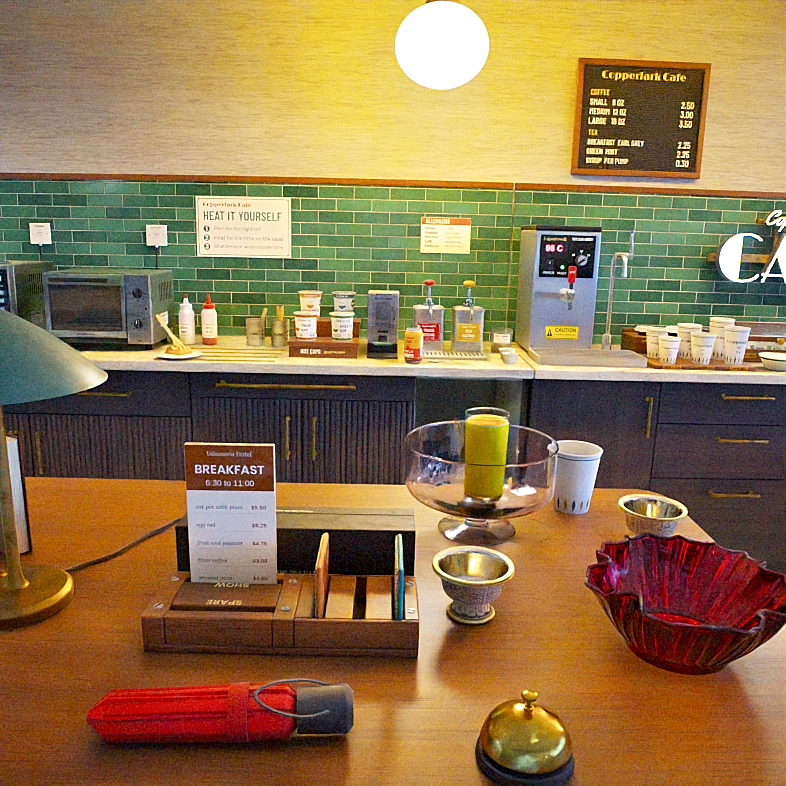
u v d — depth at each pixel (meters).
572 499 1.198
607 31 2.804
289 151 2.897
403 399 2.527
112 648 0.784
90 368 0.827
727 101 2.869
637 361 2.536
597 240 2.634
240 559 0.846
